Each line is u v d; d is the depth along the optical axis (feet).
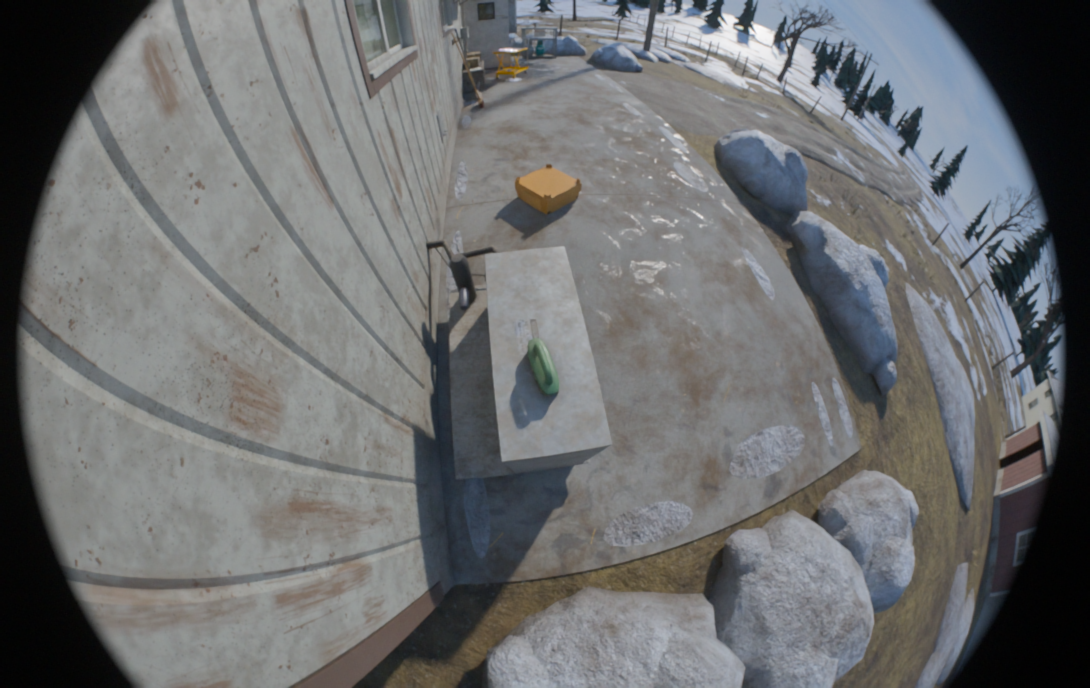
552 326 3.153
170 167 0.425
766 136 7.922
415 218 4.776
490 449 4.486
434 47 5.358
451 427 5.072
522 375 2.914
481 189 8.016
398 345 3.712
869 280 5.208
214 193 0.790
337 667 0.942
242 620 0.542
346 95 1.966
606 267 6.676
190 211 0.650
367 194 2.888
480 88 12.829
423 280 5.149
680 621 2.933
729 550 3.813
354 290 2.609
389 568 2.240
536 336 3.098
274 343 1.436
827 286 6.372
